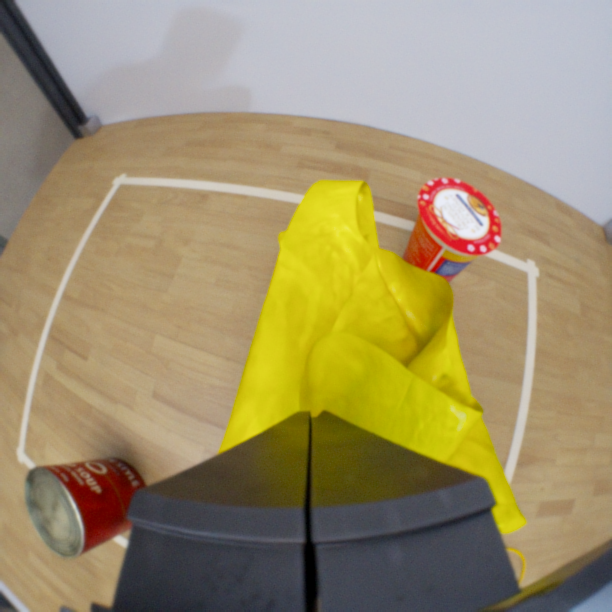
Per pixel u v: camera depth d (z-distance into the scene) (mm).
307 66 291
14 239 339
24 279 307
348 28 223
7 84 324
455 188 196
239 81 330
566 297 282
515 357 262
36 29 163
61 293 295
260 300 286
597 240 314
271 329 247
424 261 223
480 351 265
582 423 229
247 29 240
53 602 139
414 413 159
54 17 157
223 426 248
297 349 248
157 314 283
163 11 200
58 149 654
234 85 338
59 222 338
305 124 373
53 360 265
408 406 156
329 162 345
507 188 337
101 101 361
